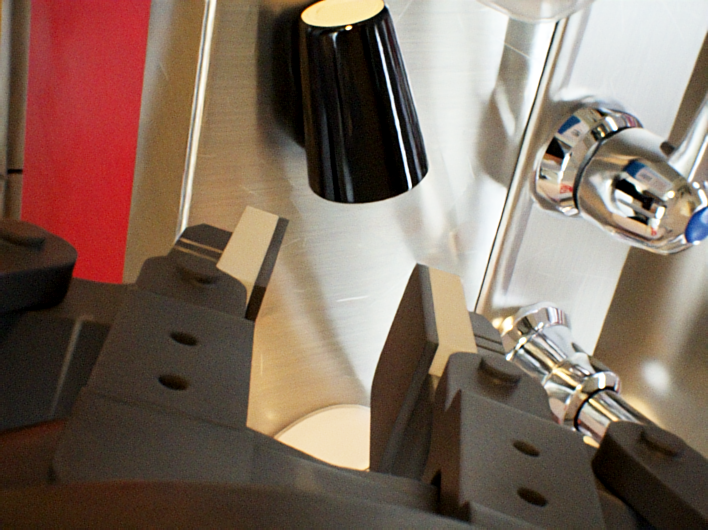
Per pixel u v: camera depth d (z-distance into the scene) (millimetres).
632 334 935
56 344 116
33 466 79
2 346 114
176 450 71
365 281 440
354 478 94
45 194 535
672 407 941
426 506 93
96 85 470
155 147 383
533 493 89
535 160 458
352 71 344
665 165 433
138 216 401
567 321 521
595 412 478
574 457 98
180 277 122
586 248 513
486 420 99
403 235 440
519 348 501
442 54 404
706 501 112
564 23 430
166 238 385
